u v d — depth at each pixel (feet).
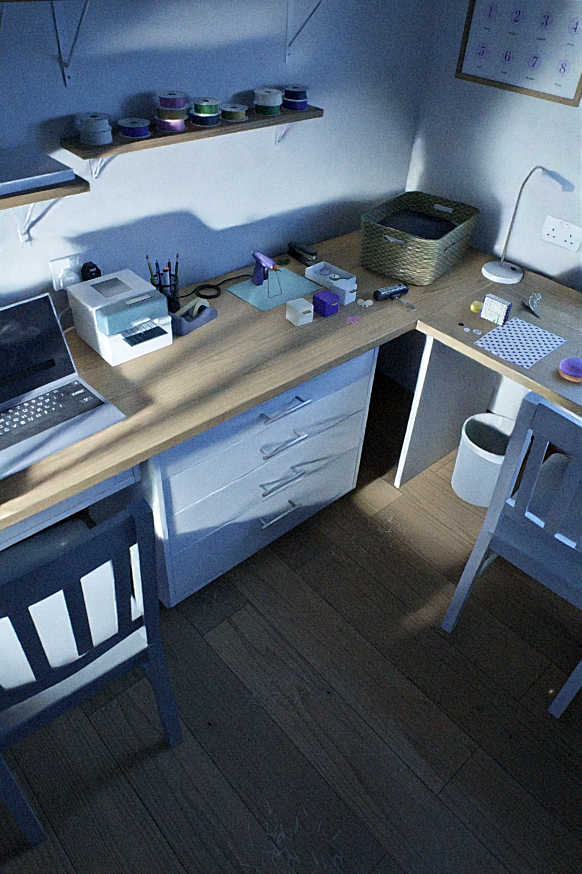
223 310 6.294
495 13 6.609
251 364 5.589
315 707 5.742
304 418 6.143
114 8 4.838
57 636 4.514
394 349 9.523
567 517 5.697
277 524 6.873
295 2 5.864
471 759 5.464
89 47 4.861
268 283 6.451
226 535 6.281
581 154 6.566
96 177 5.415
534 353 5.984
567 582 5.156
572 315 6.618
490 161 7.351
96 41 4.873
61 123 5.010
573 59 6.233
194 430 4.920
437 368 6.967
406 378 9.584
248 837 4.916
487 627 6.489
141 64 5.197
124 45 5.028
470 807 5.170
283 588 6.718
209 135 5.526
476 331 6.239
